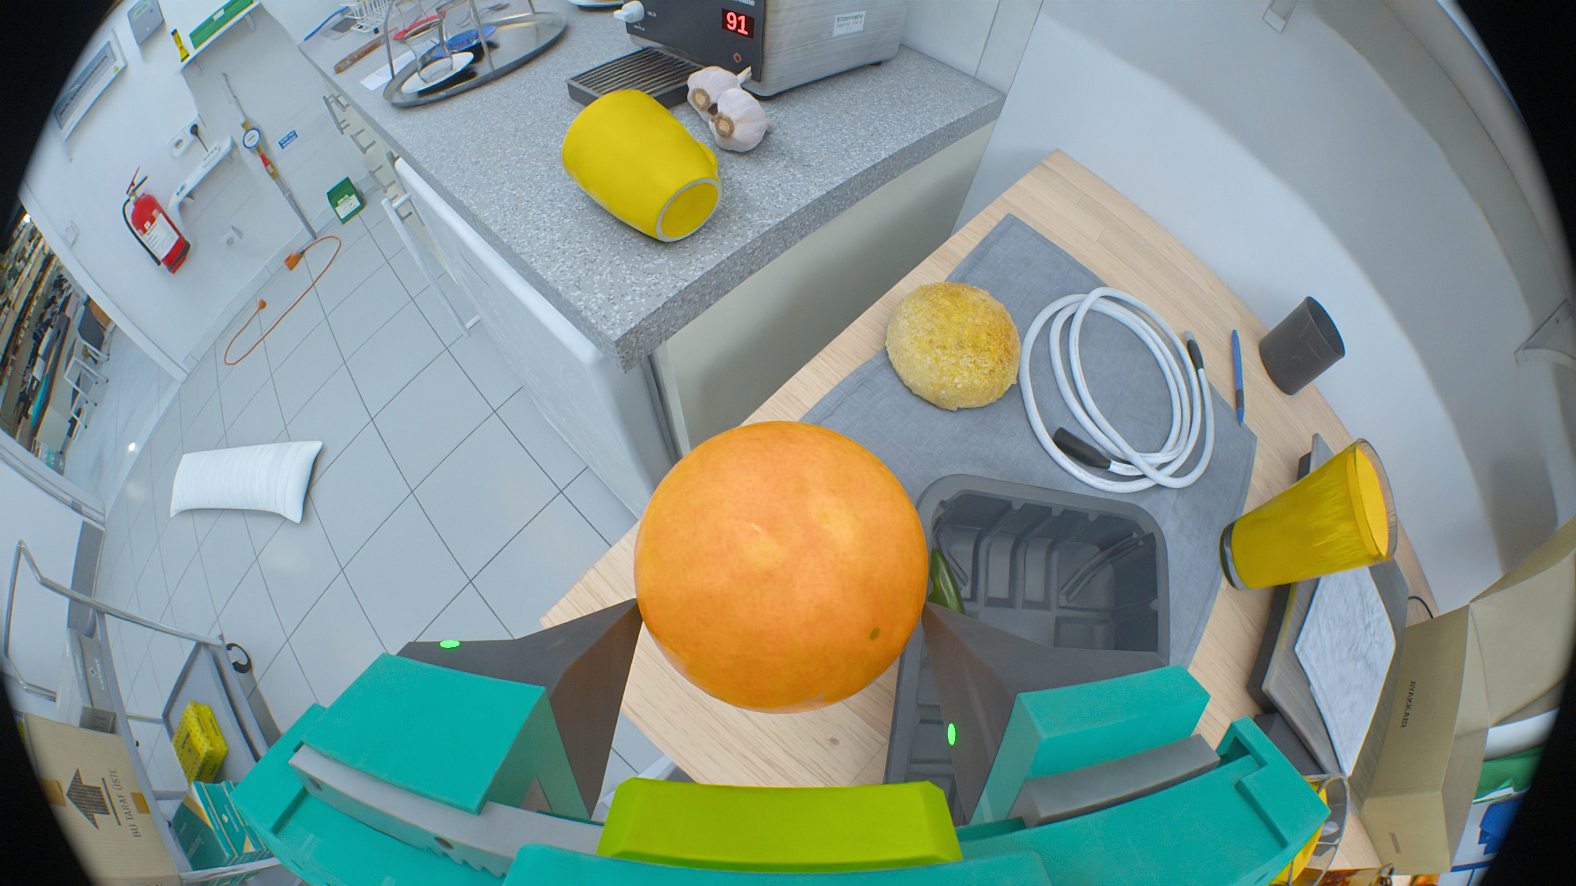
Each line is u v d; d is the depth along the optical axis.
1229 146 0.351
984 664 0.089
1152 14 0.304
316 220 1.528
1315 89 0.212
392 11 0.705
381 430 1.233
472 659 0.081
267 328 1.356
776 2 0.336
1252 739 0.059
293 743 0.053
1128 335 0.400
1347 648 0.242
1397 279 0.247
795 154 0.412
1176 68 0.334
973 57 0.505
